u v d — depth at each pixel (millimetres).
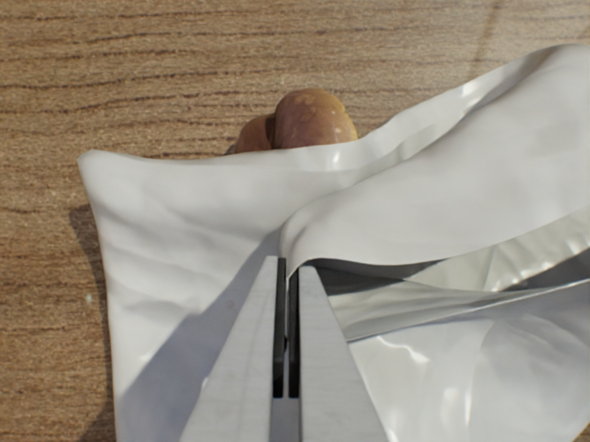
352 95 180
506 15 182
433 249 101
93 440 175
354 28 181
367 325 101
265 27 182
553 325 143
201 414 65
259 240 142
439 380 155
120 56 181
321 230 107
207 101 180
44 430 175
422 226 106
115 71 181
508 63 173
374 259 98
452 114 173
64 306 177
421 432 145
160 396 157
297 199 133
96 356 176
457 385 156
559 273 176
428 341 156
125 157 140
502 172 113
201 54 181
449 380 156
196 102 180
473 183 112
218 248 144
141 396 156
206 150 180
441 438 147
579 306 131
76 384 176
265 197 133
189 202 133
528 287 176
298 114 141
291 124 143
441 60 181
